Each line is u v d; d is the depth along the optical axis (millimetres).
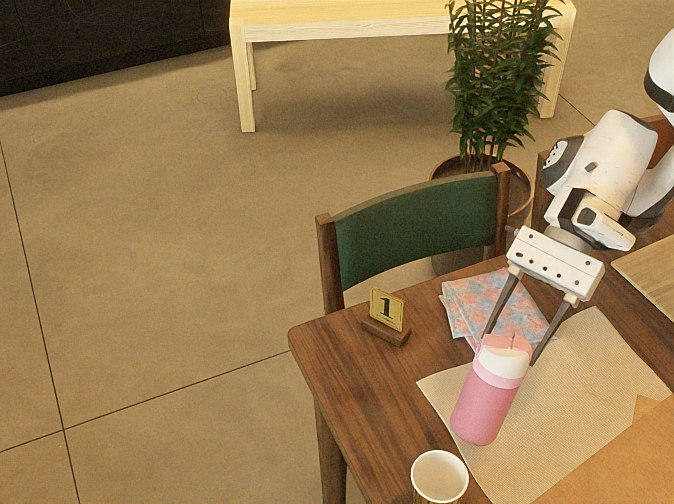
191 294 2426
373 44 3450
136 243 2590
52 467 2015
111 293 2435
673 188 1085
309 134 2995
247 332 2316
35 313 2383
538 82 1998
